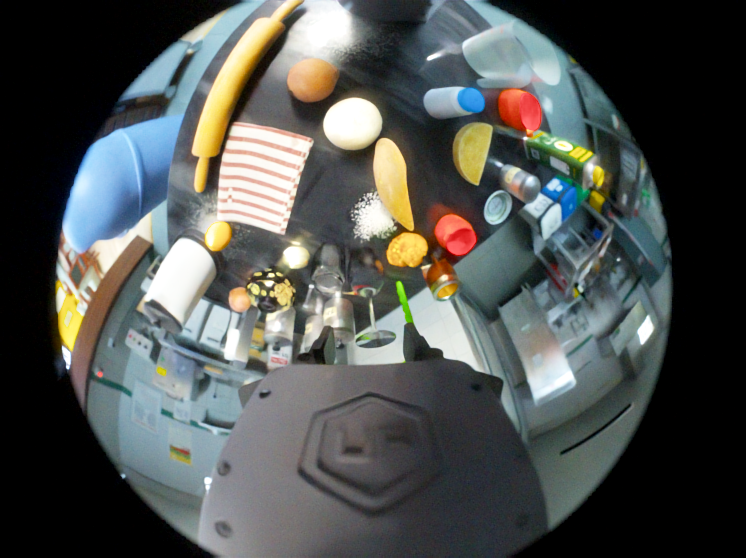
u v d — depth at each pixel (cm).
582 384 99.4
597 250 51.6
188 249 26.4
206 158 16.8
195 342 108.8
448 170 28.2
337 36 7.0
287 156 23.2
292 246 38.7
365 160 26.5
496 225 39.0
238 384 156.1
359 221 36.2
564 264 110.3
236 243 35.0
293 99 15.9
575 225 130.3
